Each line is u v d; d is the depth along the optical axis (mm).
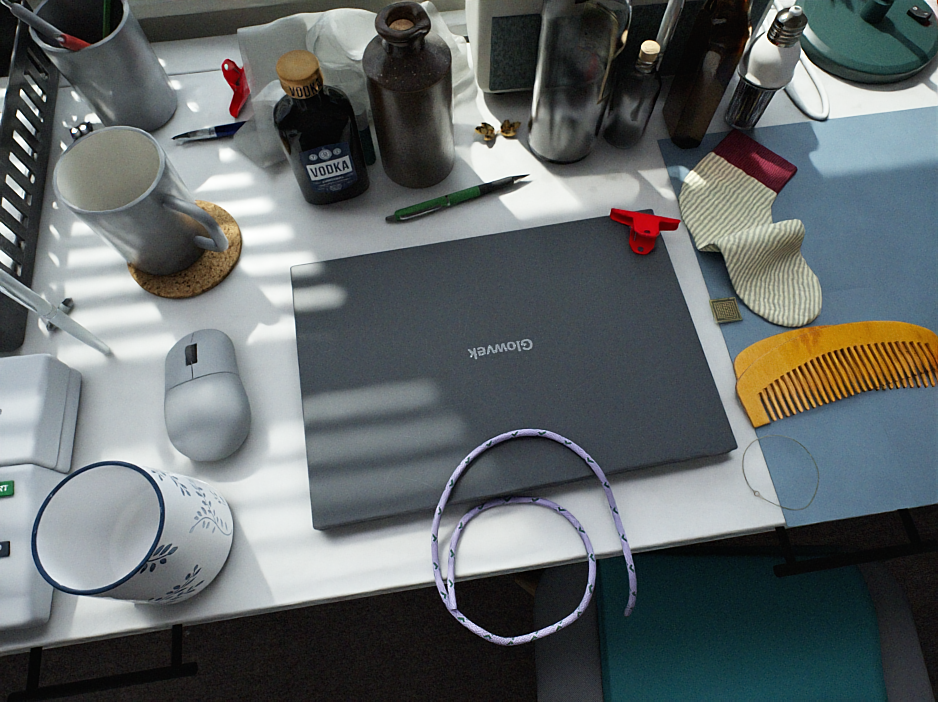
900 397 486
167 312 515
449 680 1066
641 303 497
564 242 519
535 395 467
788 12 492
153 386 490
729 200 552
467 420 460
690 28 542
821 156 576
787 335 502
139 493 443
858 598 663
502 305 496
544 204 557
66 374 465
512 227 547
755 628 656
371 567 438
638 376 473
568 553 442
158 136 585
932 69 620
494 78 568
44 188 562
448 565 434
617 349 482
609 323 490
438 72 457
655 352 481
